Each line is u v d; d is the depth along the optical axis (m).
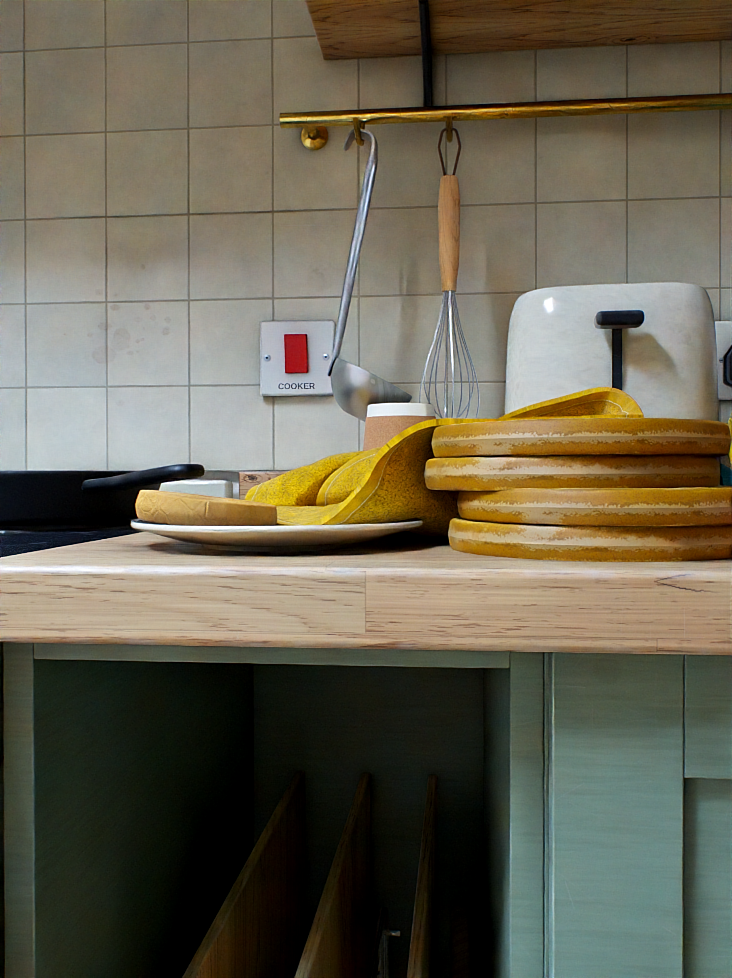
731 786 0.457
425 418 0.834
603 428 0.470
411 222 1.032
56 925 0.537
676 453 0.480
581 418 0.474
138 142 1.065
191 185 1.059
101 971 0.604
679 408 0.666
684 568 0.432
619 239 1.009
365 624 0.438
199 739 0.831
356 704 1.036
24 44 1.078
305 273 1.046
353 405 0.928
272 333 1.039
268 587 0.442
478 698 1.021
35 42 1.077
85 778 0.578
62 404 1.077
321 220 1.043
